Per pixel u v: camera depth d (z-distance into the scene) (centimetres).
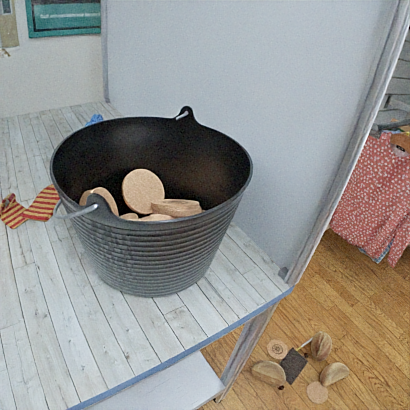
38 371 38.4
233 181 55.1
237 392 111.9
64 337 43.5
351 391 114.0
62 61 158.0
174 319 49.2
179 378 94.0
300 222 53.0
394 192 124.1
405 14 27.0
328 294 157.7
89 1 144.7
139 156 63.7
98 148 56.8
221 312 51.3
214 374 96.4
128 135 60.5
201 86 66.6
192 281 52.4
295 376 118.4
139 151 63.1
